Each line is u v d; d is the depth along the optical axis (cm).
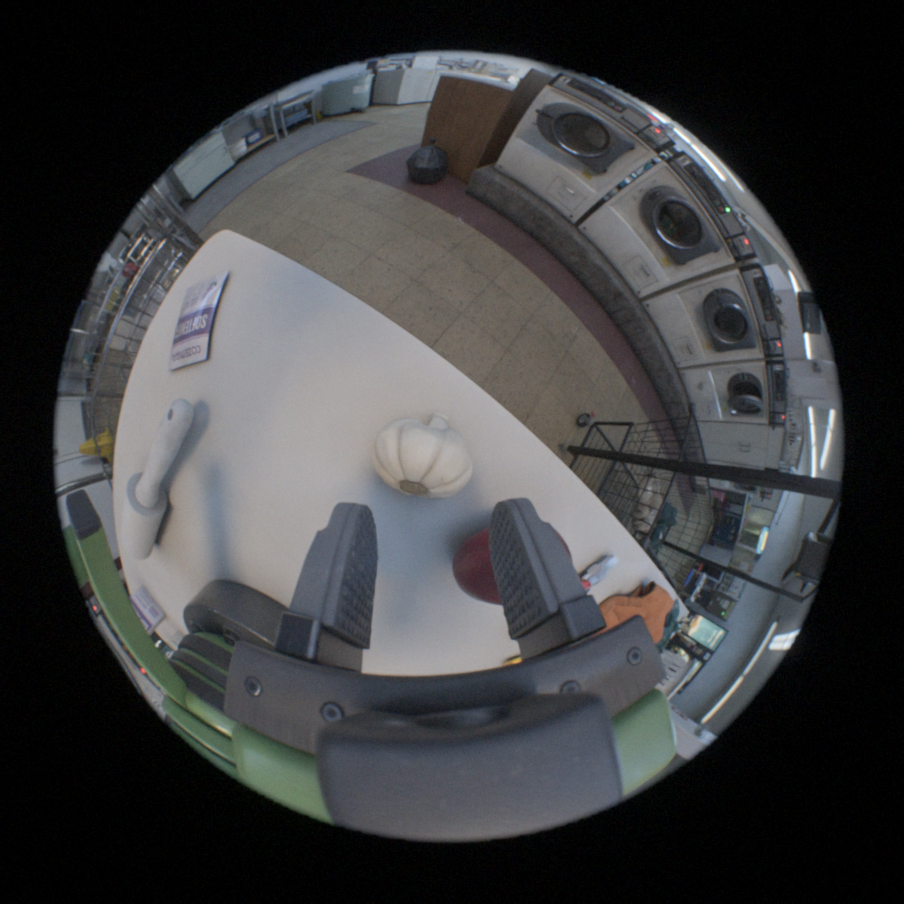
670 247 49.7
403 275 91.0
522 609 5.5
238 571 12.7
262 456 12.9
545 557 5.5
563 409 117.5
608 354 123.9
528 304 107.1
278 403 12.9
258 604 11.8
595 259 90.2
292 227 70.3
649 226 49.9
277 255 11.0
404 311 93.5
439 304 96.8
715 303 48.9
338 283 84.2
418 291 93.7
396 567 16.0
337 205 74.4
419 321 95.7
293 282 12.0
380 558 15.6
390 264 88.7
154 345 7.8
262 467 13.0
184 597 10.2
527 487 17.8
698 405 118.1
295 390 13.2
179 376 9.8
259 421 12.7
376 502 15.2
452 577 17.2
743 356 52.3
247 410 12.3
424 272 93.1
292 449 13.5
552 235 93.2
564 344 114.5
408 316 94.2
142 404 8.1
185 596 10.3
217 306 10.2
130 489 5.5
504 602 7.1
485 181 75.1
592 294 116.3
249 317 11.4
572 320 114.8
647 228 52.1
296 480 13.7
